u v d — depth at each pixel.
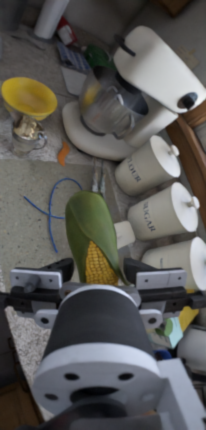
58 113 0.481
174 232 0.408
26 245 0.314
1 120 0.358
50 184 0.389
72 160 0.454
